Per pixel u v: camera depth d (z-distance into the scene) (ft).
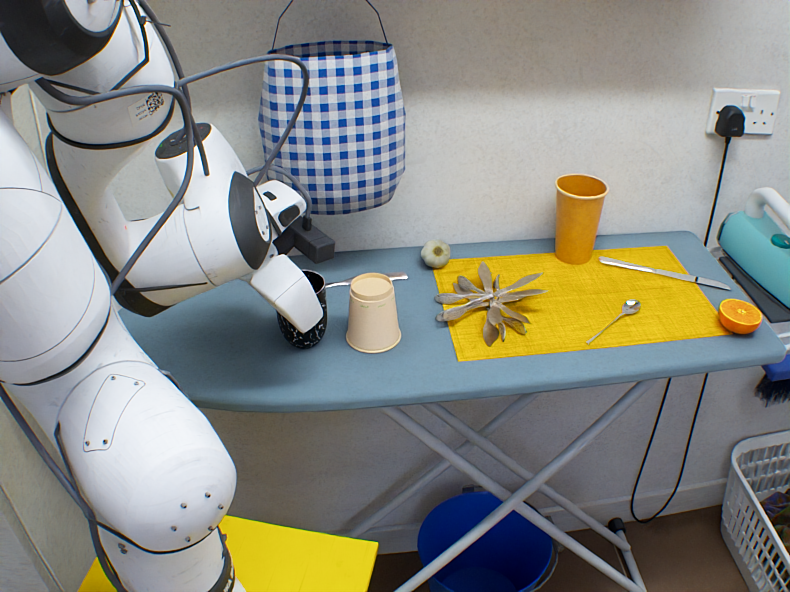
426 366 3.302
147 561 1.847
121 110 1.720
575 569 5.576
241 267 2.399
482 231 4.204
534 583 4.642
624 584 4.983
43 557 2.830
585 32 3.595
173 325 3.558
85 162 1.850
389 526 5.602
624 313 3.583
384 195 3.593
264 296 2.845
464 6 3.457
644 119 3.913
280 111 3.281
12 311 1.291
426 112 3.757
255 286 2.865
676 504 5.917
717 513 5.963
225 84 3.533
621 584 4.981
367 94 3.261
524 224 4.211
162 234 2.337
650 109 3.882
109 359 1.731
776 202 3.748
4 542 2.647
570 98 3.799
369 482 5.291
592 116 3.872
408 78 3.640
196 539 1.596
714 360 3.305
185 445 1.543
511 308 3.663
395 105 3.380
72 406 1.636
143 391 1.649
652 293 3.764
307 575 2.642
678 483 5.708
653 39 3.648
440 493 5.458
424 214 4.097
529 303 3.698
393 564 5.666
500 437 5.185
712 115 3.908
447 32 3.525
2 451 2.587
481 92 3.727
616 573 4.908
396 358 3.350
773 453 5.655
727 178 4.191
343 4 3.383
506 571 5.470
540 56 3.647
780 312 3.656
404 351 3.392
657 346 3.398
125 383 1.663
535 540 5.096
